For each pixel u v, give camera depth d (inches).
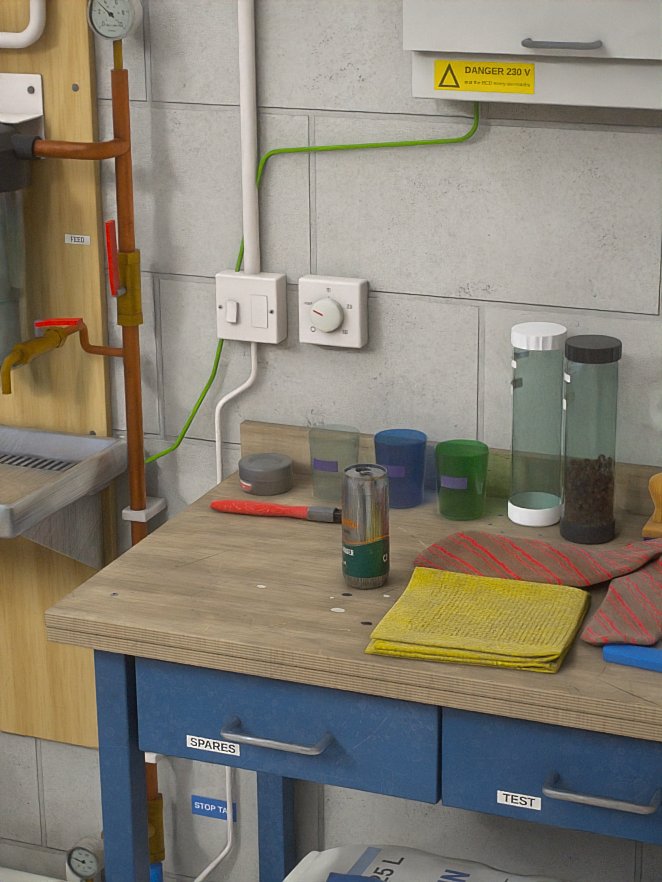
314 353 100.05
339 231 97.55
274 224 98.77
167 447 105.00
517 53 87.06
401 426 99.41
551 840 103.19
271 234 99.00
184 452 104.69
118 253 99.63
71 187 101.73
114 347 102.18
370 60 94.32
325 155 96.64
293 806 107.47
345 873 98.47
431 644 79.62
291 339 100.31
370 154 95.73
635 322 93.17
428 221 95.62
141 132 100.07
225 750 85.57
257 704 84.26
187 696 85.52
